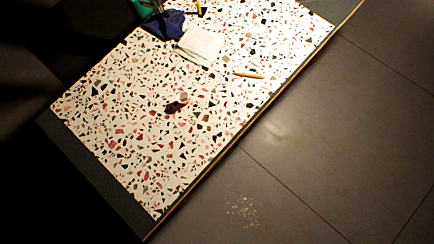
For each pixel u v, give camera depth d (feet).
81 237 5.409
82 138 3.271
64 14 7.098
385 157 5.462
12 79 6.629
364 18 6.454
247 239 5.186
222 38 3.518
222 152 3.104
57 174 5.832
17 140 6.134
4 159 6.019
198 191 5.518
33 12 7.209
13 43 6.951
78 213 5.554
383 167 5.407
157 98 3.361
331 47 6.285
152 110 3.317
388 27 6.338
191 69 3.449
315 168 5.493
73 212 5.567
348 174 5.414
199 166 3.071
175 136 3.197
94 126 3.307
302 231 5.161
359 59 6.145
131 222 2.943
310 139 5.677
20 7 7.291
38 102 6.388
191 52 3.461
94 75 3.522
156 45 3.593
